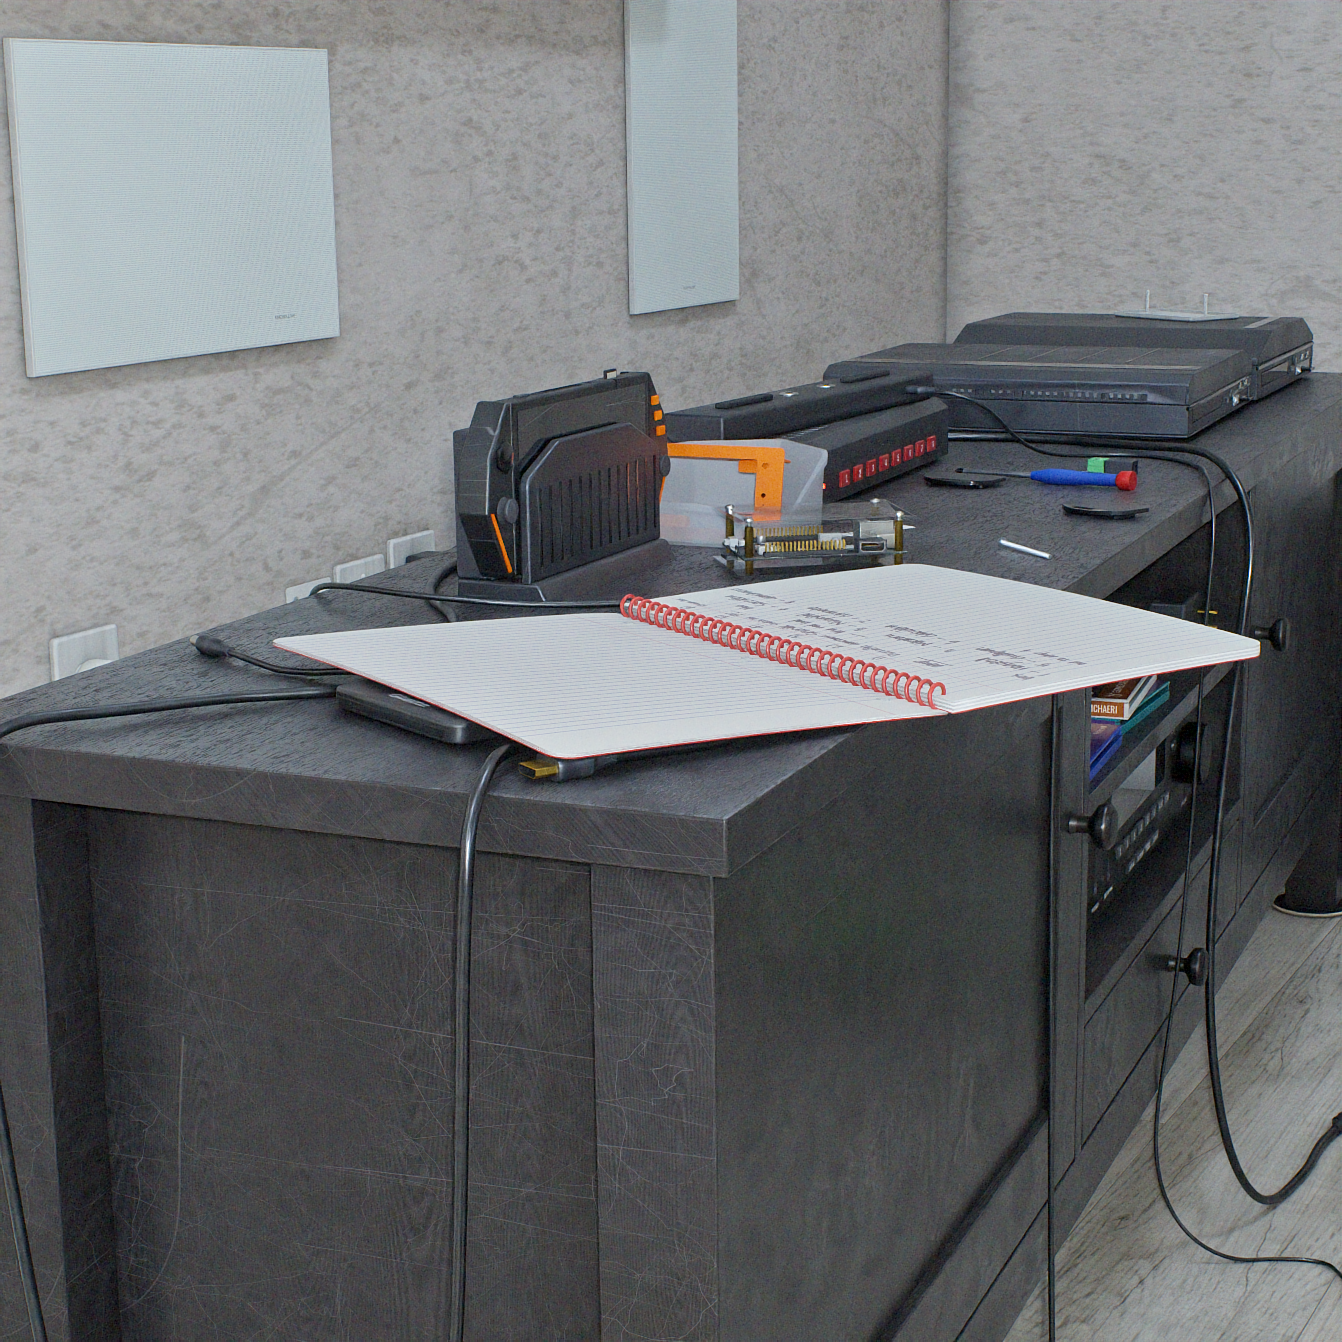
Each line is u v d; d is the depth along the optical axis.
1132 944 1.740
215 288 1.930
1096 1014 1.652
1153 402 2.070
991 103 3.188
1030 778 1.472
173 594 1.931
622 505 1.499
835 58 2.902
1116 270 3.153
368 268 2.120
